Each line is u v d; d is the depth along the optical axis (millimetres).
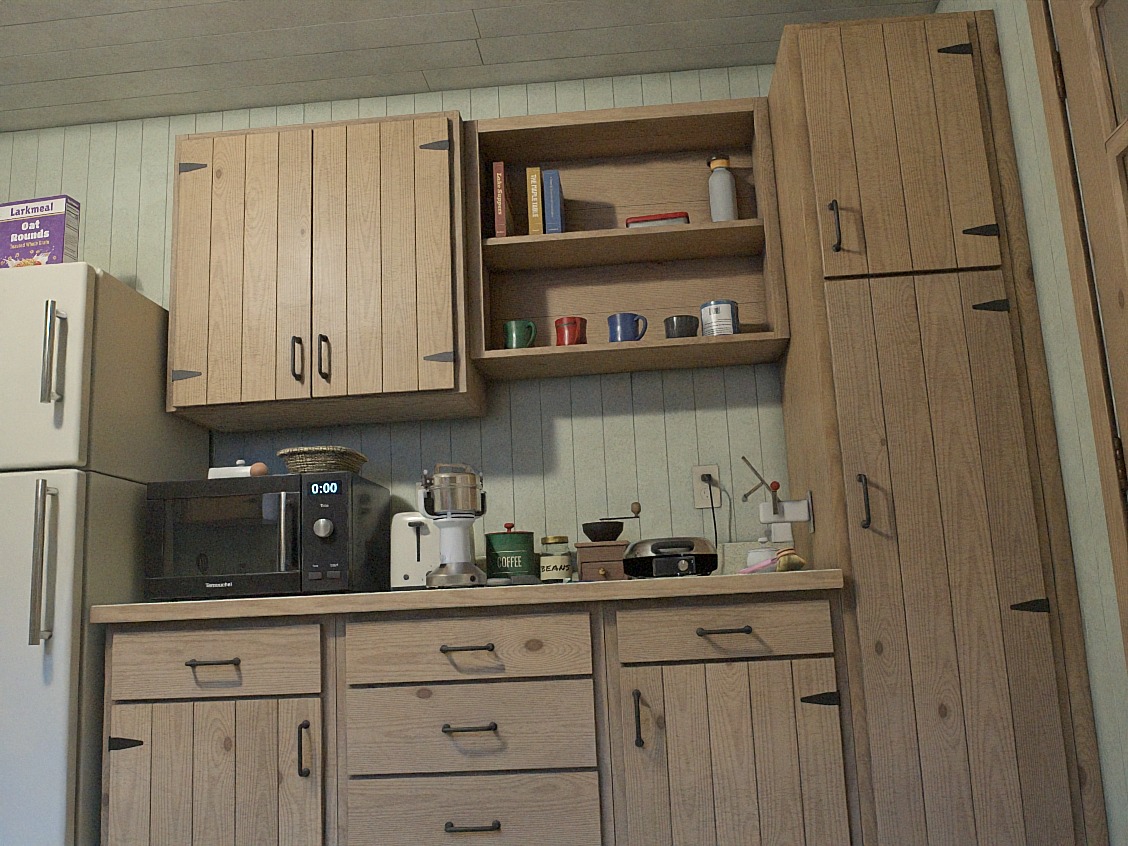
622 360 2642
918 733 1972
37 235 2509
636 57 2849
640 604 2080
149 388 2478
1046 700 1964
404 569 2314
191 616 2102
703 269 2807
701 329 2775
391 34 2676
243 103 2989
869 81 2233
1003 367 2092
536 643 2062
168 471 2552
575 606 2090
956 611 2009
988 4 2295
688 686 2023
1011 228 2166
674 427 2742
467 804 2014
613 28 2700
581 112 2652
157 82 2846
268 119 3012
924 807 1949
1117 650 1857
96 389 2230
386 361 2482
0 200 3034
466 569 2148
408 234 2540
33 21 2522
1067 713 1975
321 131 2613
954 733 1966
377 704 2064
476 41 2734
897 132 2206
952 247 2148
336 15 2578
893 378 2106
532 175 2679
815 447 2247
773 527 2329
